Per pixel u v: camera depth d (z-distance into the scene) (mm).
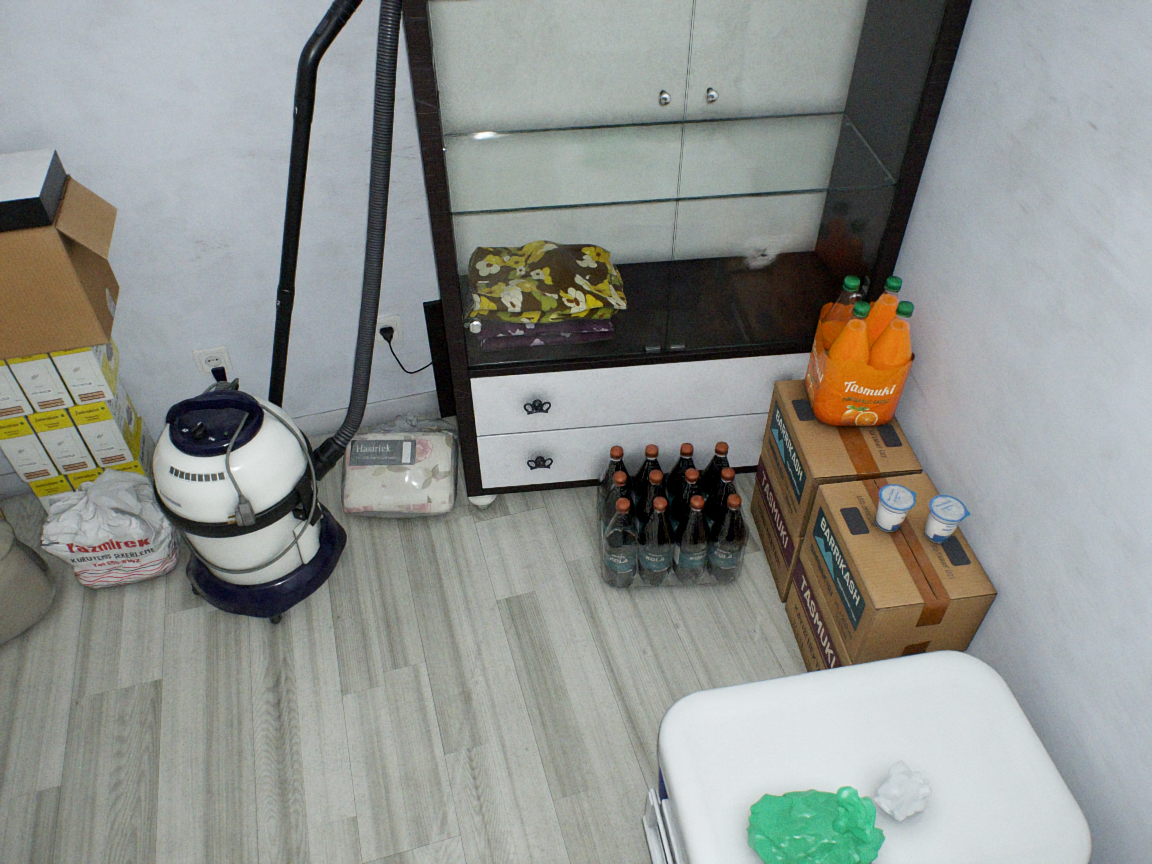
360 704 1953
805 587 1948
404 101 1992
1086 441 1354
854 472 1836
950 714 1471
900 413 1983
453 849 1731
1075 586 1410
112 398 2078
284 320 2104
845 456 1869
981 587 1628
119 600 2157
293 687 1985
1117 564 1307
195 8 1753
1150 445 1220
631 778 1828
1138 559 1262
